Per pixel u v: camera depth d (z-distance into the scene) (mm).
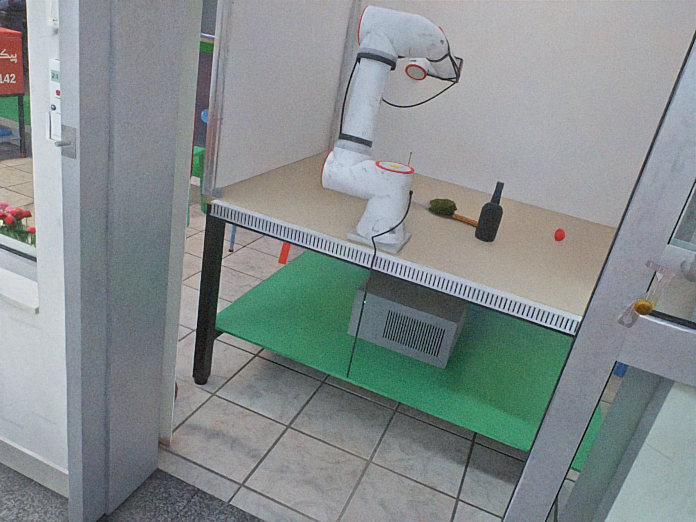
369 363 1977
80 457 1340
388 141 2574
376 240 1630
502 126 2373
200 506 1583
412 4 2353
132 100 1114
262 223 1703
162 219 1326
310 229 1680
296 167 2284
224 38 1590
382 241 1630
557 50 2210
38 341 1382
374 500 1720
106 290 1237
